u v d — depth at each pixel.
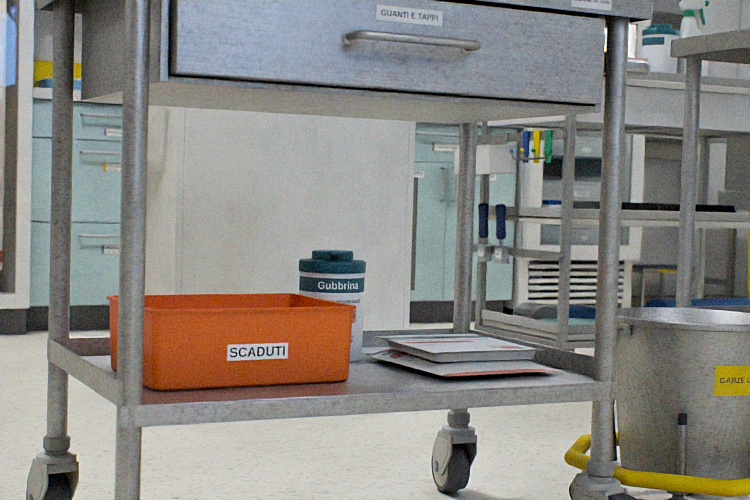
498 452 2.647
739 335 1.998
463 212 2.211
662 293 6.379
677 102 3.593
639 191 5.577
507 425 2.964
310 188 3.059
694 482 1.946
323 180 3.073
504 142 3.666
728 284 6.185
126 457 1.520
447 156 5.213
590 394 1.824
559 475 2.445
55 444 1.904
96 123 4.551
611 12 1.777
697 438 2.021
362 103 1.777
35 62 4.728
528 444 2.743
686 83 2.591
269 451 2.587
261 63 1.554
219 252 2.964
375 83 1.626
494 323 3.789
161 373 1.623
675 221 3.616
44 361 3.801
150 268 3.103
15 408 2.996
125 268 1.509
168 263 2.961
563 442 2.778
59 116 1.884
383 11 1.625
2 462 2.415
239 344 1.671
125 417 1.516
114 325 1.777
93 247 4.573
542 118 3.543
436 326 5.158
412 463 2.513
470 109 1.833
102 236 4.546
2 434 2.683
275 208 3.021
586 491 1.845
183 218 2.919
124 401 1.516
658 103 3.563
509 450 2.672
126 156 1.503
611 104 1.818
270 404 1.600
